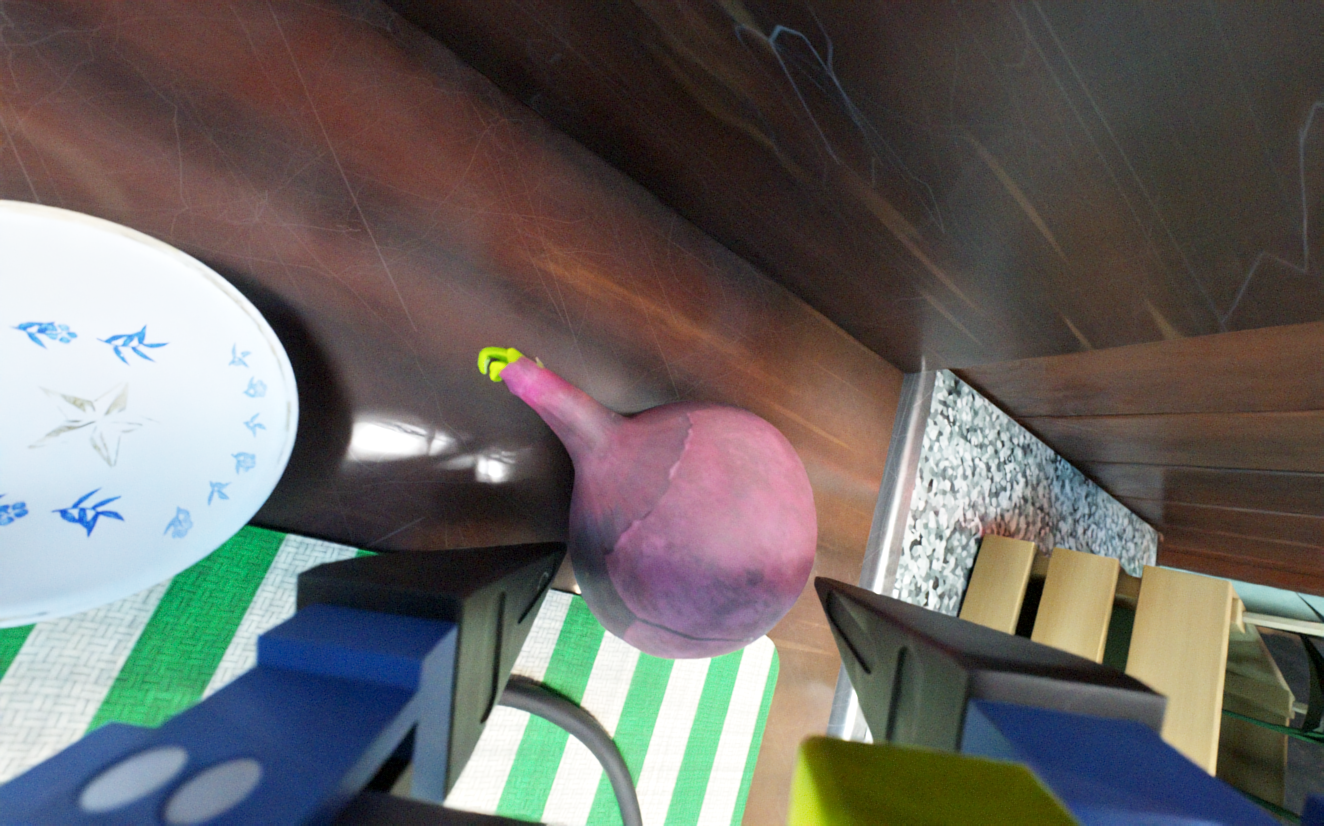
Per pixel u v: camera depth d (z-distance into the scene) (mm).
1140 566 363
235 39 104
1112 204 105
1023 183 107
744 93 109
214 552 97
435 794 57
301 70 110
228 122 103
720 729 160
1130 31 75
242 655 99
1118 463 288
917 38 86
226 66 103
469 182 128
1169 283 121
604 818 137
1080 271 127
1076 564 204
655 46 105
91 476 84
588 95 126
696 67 107
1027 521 273
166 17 99
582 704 136
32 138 89
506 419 130
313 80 111
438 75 125
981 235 126
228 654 98
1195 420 211
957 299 156
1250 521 304
